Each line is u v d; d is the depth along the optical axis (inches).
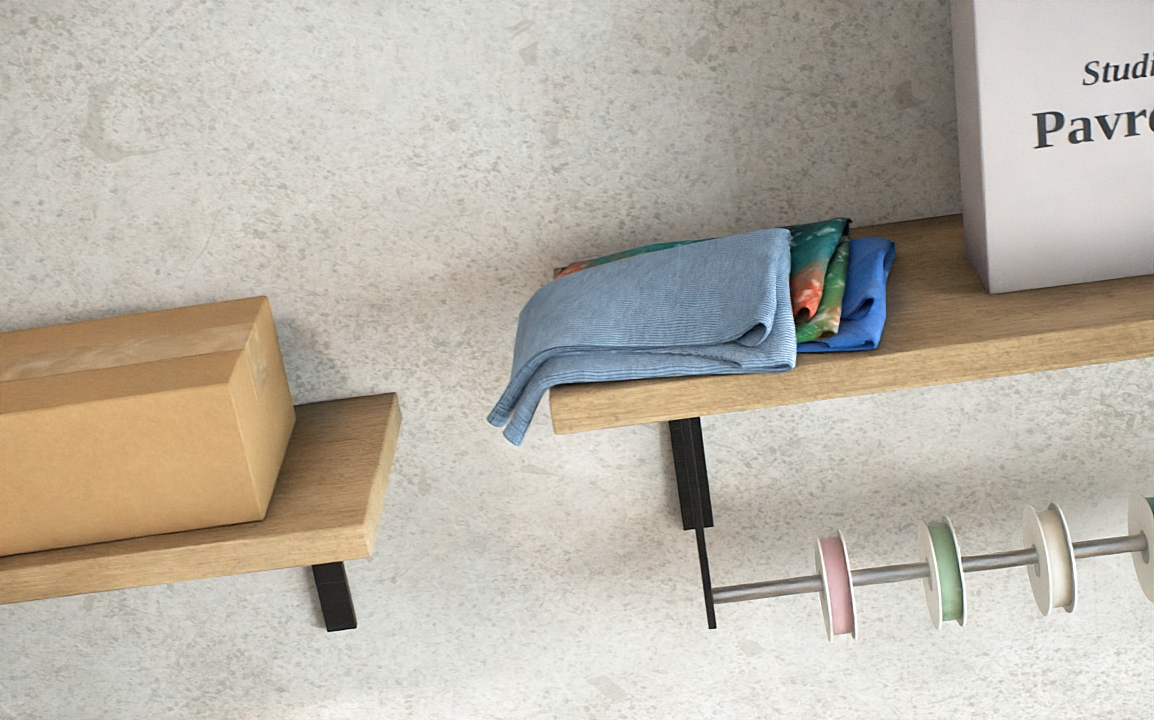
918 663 54.22
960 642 53.92
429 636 53.71
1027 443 51.20
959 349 39.85
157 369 43.57
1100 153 40.87
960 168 44.15
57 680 54.25
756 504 51.95
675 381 40.20
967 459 51.39
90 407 42.23
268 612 53.32
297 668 54.14
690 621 53.55
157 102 46.93
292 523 43.28
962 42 41.53
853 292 42.46
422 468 51.39
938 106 47.12
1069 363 40.00
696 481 45.34
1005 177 41.13
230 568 43.13
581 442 51.08
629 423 40.54
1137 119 40.53
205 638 53.68
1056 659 54.19
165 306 49.29
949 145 47.56
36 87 46.74
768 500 51.89
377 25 46.14
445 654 53.97
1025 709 54.93
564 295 44.60
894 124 47.31
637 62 46.58
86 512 43.36
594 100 46.99
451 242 48.58
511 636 53.73
